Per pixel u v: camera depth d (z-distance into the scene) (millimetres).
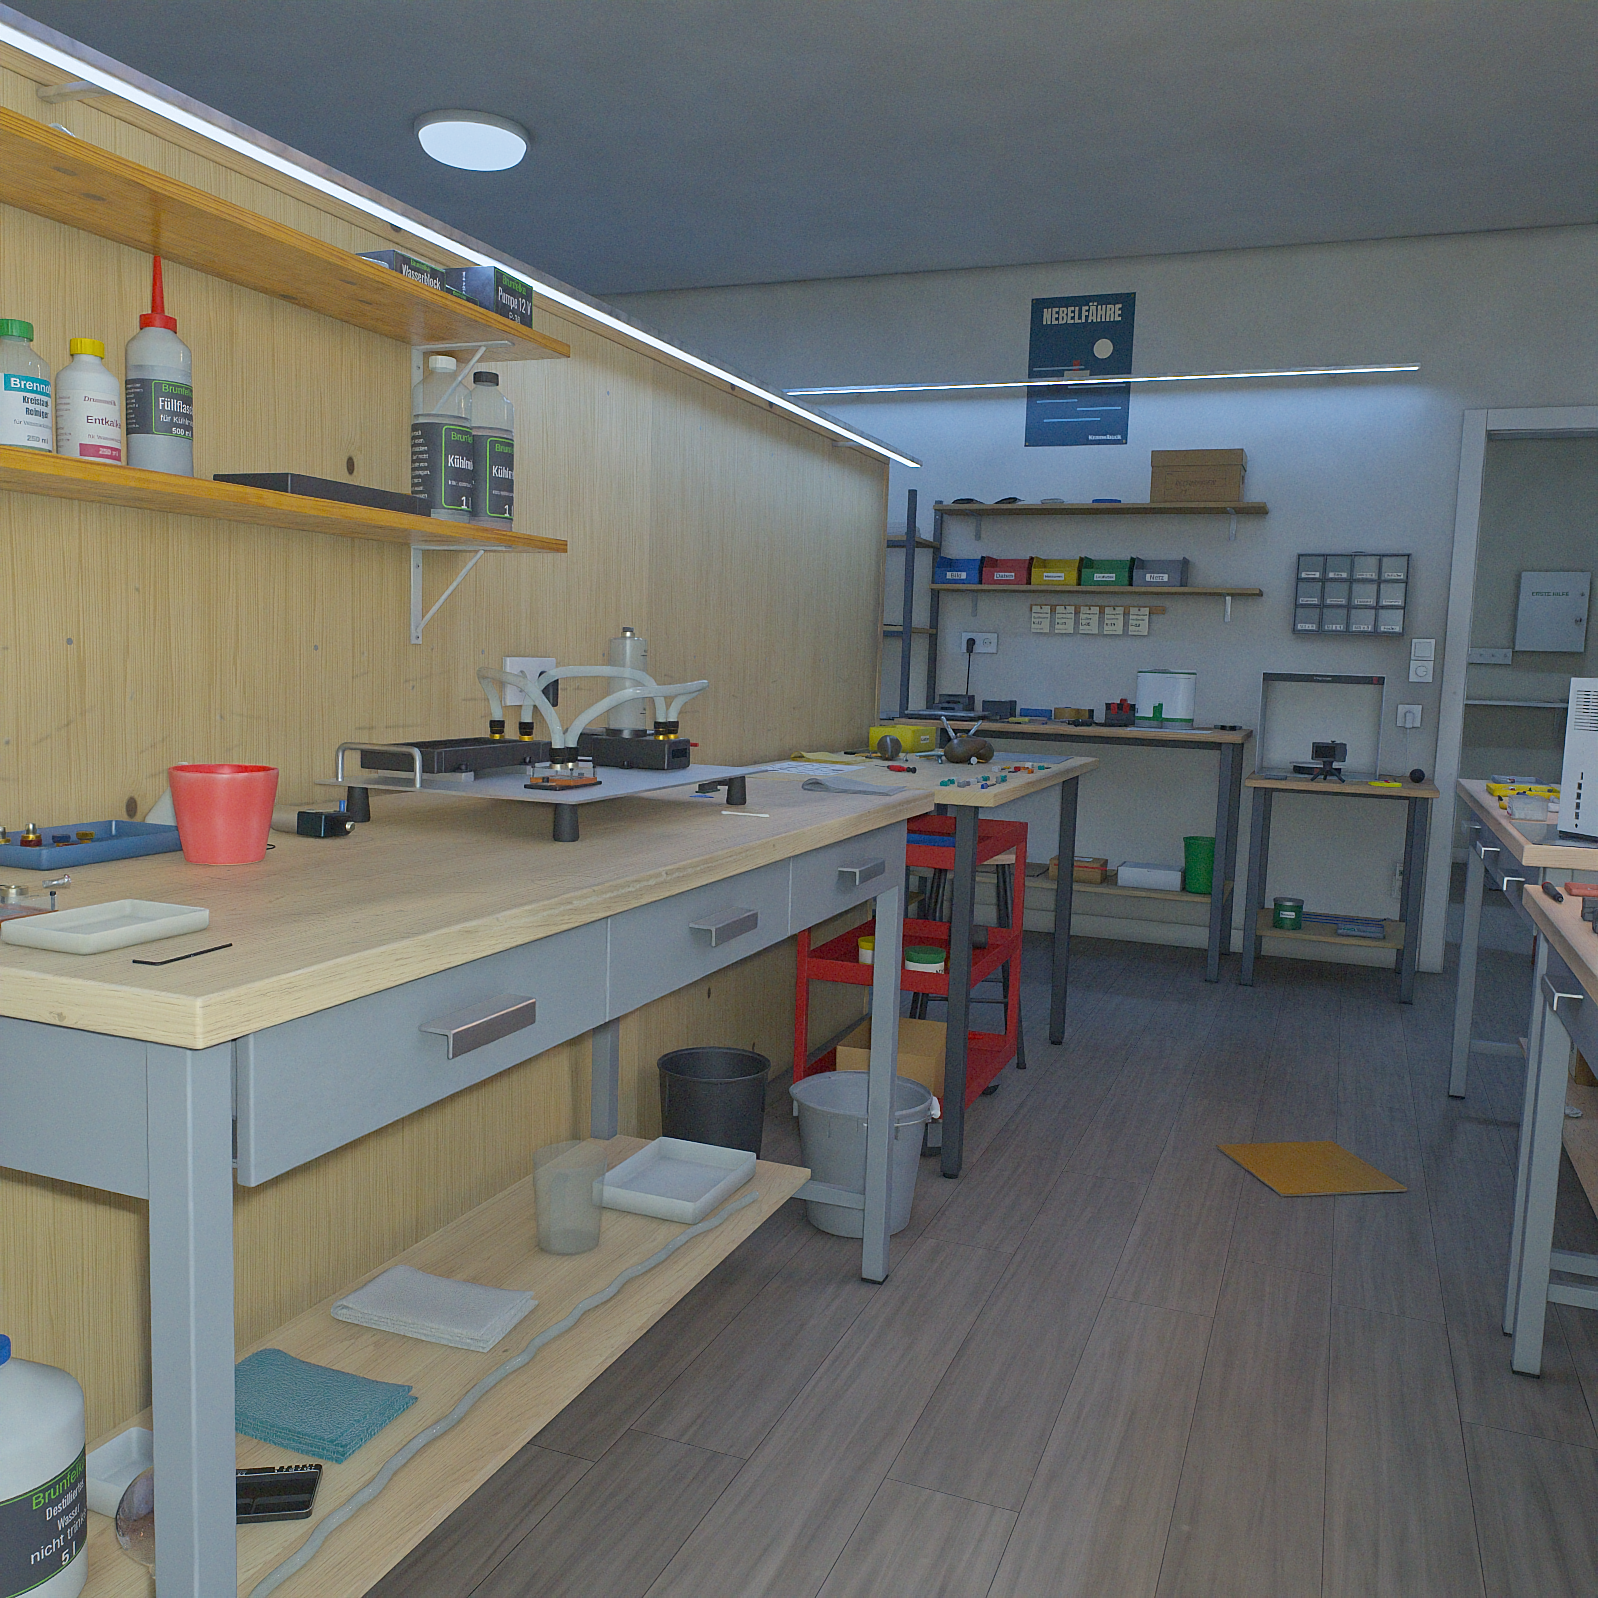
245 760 1845
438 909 1213
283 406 1864
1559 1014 2039
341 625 2001
